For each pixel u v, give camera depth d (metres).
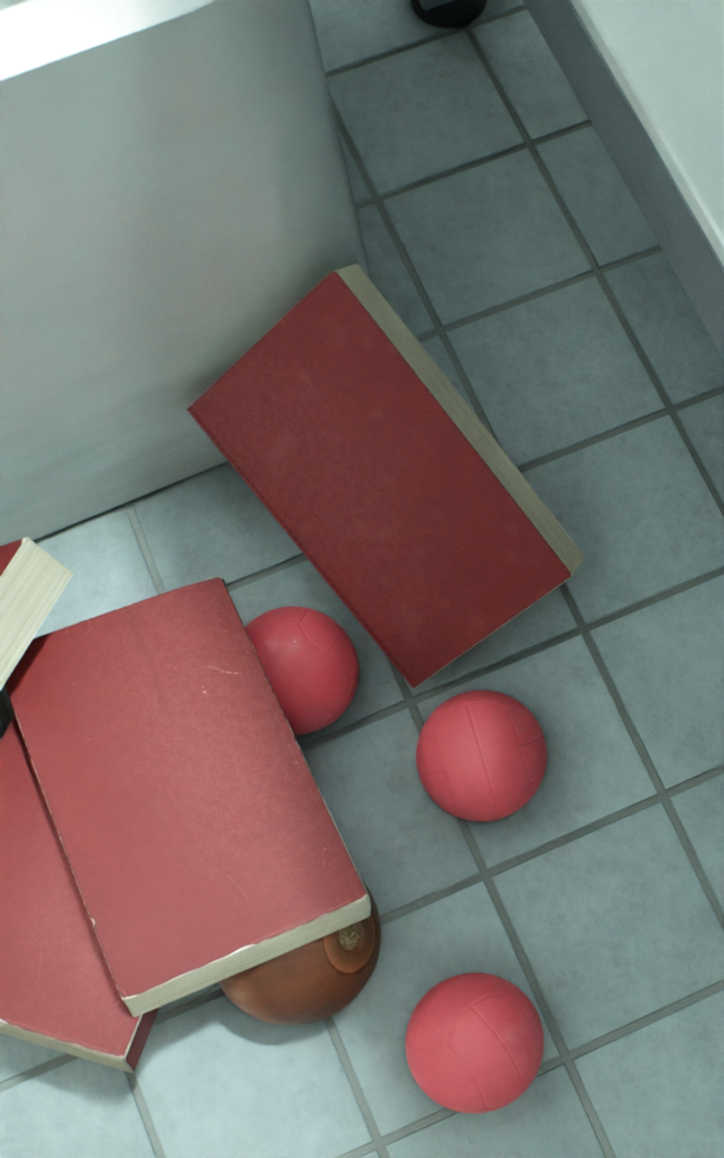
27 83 0.442
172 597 0.612
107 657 0.593
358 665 0.664
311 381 0.615
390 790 0.678
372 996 0.650
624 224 0.775
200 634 0.605
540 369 0.747
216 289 0.586
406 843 0.671
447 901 0.664
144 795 0.567
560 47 0.577
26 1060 0.637
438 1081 0.587
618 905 0.665
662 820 0.678
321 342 0.606
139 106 0.473
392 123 0.791
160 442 0.676
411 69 0.802
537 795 0.680
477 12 0.811
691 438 0.738
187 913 0.547
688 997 0.655
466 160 0.785
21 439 0.622
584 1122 0.636
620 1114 0.637
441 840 0.672
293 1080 0.638
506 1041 0.587
